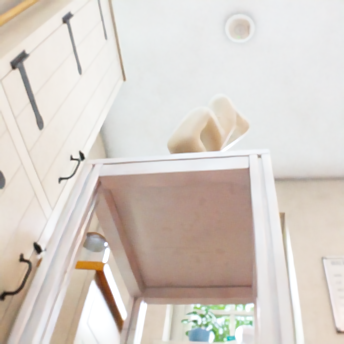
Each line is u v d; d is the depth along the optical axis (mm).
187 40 1873
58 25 1111
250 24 1747
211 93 2046
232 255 908
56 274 554
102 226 835
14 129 879
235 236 864
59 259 578
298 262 1858
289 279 1961
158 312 1727
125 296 1816
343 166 2247
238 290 976
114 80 1687
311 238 1969
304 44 1810
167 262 953
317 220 2064
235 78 1974
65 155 1168
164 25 1836
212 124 1094
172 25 1832
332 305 1624
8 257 837
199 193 792
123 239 879
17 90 890
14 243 865
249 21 1740
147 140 2292
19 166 903
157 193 805
